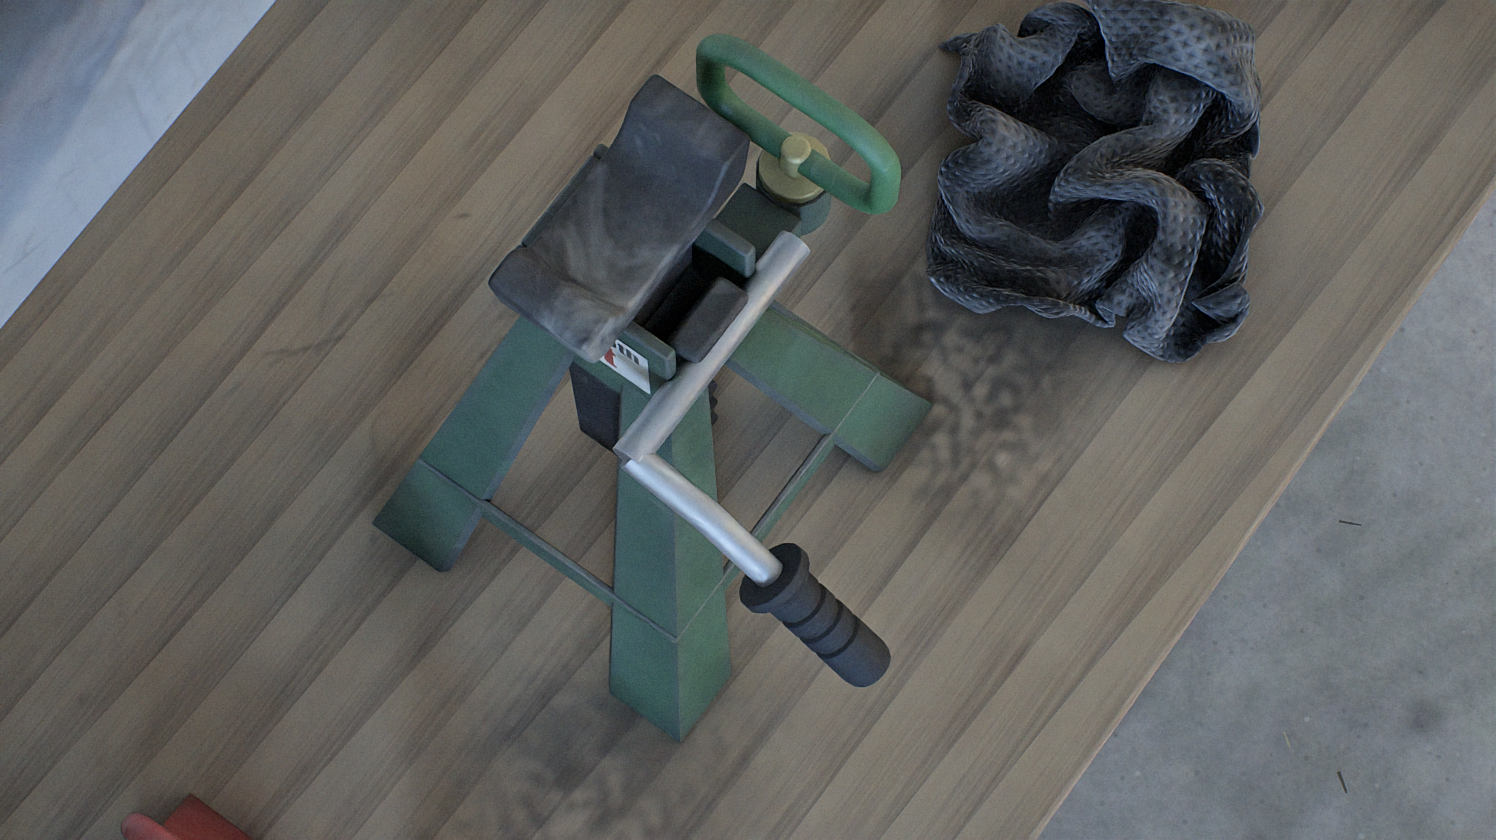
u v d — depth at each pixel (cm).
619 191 96.7
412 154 127.3
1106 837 185.7
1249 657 188.8
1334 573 190.2
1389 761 187.0
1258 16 129.2
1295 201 126.9
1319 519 191.2
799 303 125.6
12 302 164.4
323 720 120.8
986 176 123.9
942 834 119.7
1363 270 126.1
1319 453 192.3
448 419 112.7
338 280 125.8
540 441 123.9
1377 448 192.4
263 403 124.3
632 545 111.2
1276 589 189.9
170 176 127.0
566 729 120.7
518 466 123.6
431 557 121.9
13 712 120.8
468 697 121.1
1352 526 191.1
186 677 121.2
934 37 128.8
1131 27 123.5
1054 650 121.7
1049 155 125.2
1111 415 124.3
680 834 119.6
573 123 127.7
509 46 128.6
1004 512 123.2
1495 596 189.9
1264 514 123.4
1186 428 124.2
